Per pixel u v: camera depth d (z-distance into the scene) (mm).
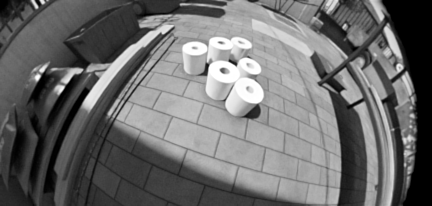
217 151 358
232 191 310
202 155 353
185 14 793
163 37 609
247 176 327
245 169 335
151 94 436
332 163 319
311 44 804
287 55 596
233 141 370
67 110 310
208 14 801
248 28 711
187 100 425
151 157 347
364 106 515
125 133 375
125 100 418
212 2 1041
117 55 554
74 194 271
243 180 322
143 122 391
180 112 407
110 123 388
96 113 367
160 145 362
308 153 346
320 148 352
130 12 502
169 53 536
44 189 204
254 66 367
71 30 407
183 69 488
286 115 410
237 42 441
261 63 528
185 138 372
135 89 447
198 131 382
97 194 286
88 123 341
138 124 388
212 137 374
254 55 553
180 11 837
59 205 206
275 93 452
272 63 537
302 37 841
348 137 366
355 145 341
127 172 325
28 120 217
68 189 251
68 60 513
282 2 1215
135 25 611
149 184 315
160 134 376
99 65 530
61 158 262
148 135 374
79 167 316
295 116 410
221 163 344
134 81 464
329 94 488
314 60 586
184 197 304
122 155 346
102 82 388
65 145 282
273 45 630
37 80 180
